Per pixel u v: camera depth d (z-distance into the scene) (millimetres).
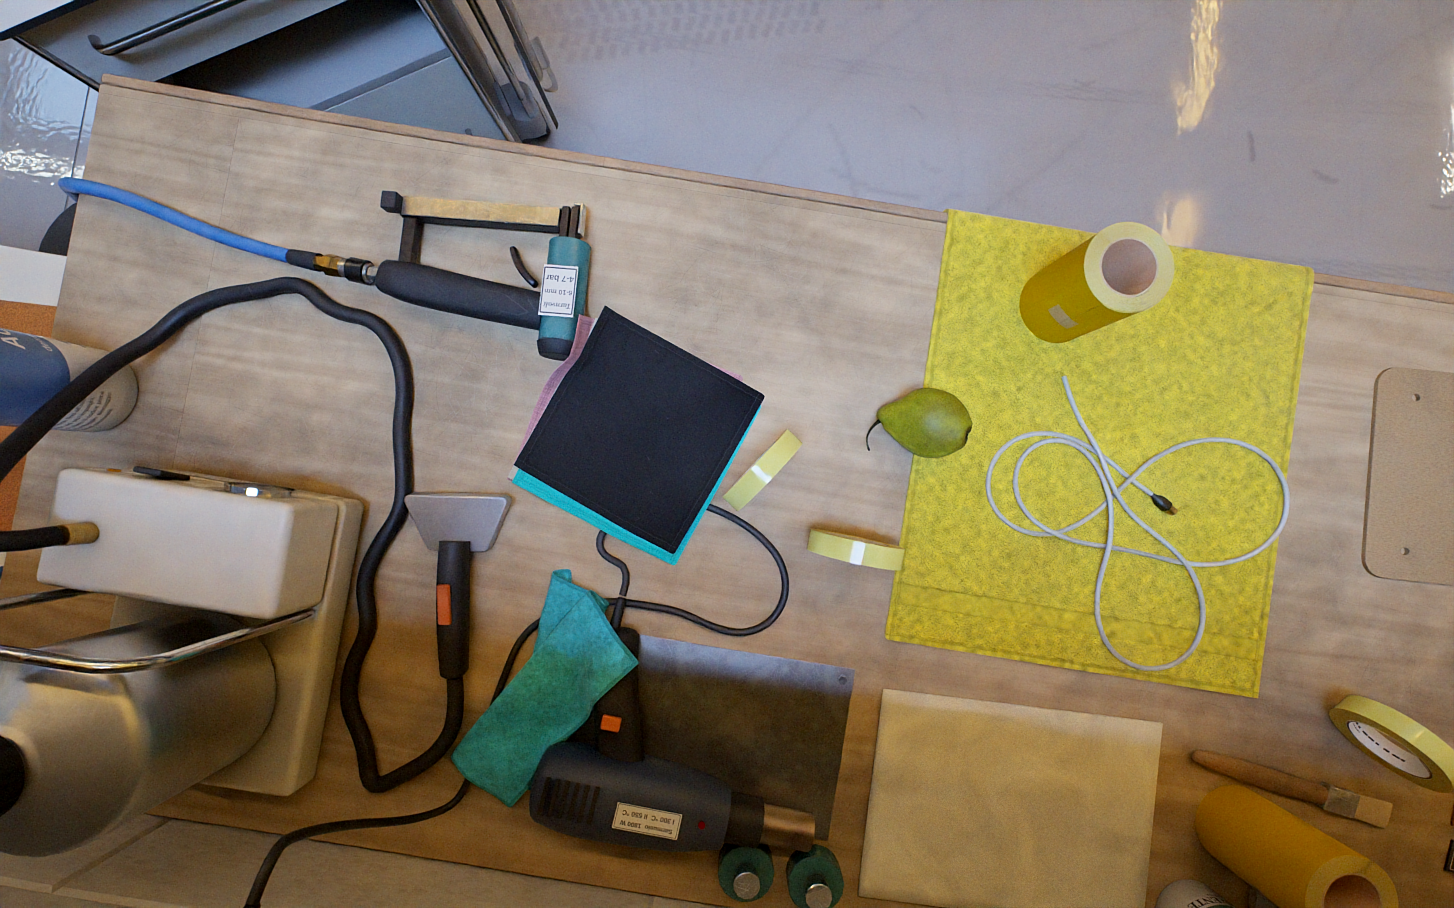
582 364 618
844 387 634
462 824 618
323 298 621
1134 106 1564
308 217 640
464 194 641
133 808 447
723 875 595
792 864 602
